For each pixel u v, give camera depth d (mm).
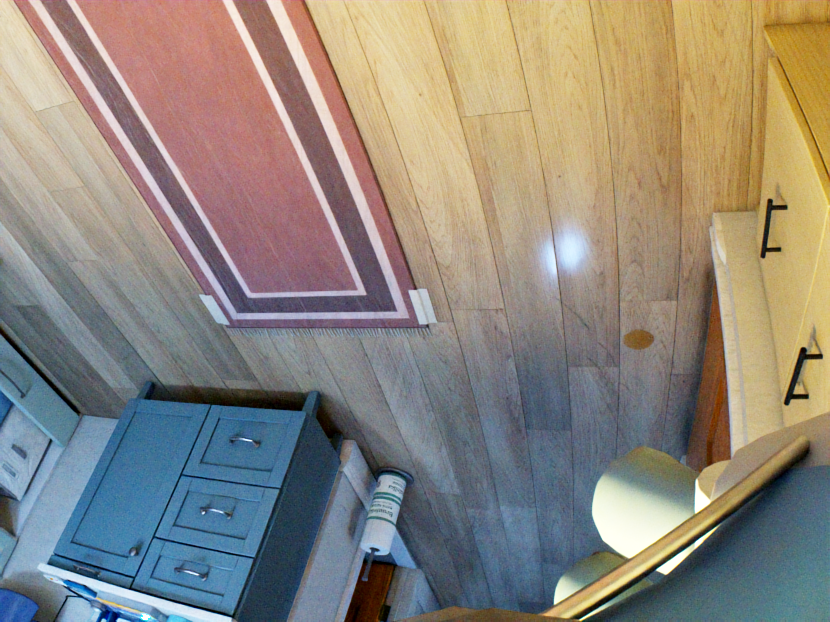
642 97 1108
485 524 2670
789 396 745
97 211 2042
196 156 1708
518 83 1213
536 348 1756
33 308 2667
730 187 1143
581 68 1127
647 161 1202
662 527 109
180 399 2784
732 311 1079
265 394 2496
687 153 1143
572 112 1205
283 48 1369
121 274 2251
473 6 1134
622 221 1337
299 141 1546
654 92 1088
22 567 2817
